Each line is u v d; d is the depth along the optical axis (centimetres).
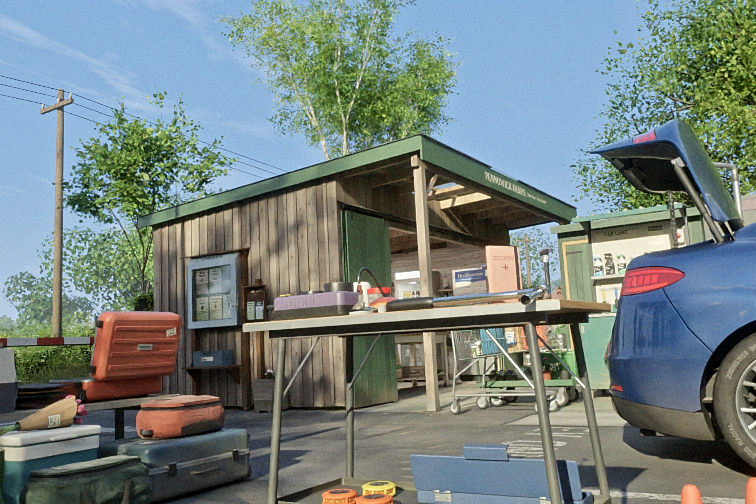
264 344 800.3
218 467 340.3
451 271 1246.7
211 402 360.8
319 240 770.7
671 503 268.7
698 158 352.6
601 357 714.3
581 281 982.1
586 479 322.2
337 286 187.1
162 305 900.0
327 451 451.3
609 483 310.9
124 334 363.4
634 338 331.8
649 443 415.1
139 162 1154.1
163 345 386.9
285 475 371.0
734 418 298.7
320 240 770.0
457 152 772.1
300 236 785.9
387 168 810.1
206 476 337.8
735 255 309.9
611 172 1654.2
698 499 154.6
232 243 840.5
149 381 392.4
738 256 308.9
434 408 676.0
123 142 1166.6
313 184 780.8
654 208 711.4
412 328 171.8
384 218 826.8
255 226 824.4
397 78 1951.0
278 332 194.9
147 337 376.6
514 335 621.5
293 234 791.7
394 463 393.1
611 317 712.6
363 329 179.6
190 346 863.4
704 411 320.0
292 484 346.5
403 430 540.4
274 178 799.0
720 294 305.7
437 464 185.1
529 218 1171.9
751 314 296.4
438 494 186.6
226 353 801.6
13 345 716.3
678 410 314.1
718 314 304.4
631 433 460.0
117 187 1121.6
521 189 935.2
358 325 180.6
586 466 353.9
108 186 1180.5
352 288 189.7
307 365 764.1
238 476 355.7
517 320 157.4
